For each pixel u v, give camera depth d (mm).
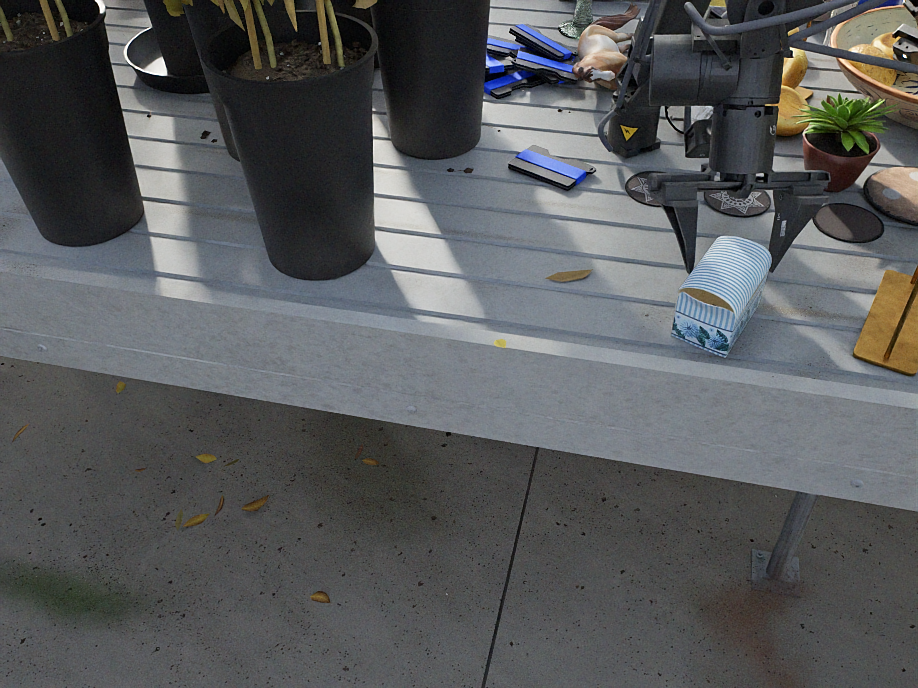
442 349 780
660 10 974
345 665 1390
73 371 1896
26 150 863
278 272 916
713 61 751
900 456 738
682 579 1496
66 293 849
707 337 807
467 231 966
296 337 814
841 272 903
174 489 1654
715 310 778
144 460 1708
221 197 1023
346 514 1606
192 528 1588
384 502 1625
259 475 1676
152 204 1014
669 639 1415
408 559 1533
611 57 1181
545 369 767
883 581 1488
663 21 969
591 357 749
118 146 917
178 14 772
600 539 1559
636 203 1002
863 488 774
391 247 946
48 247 955
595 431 805
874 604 1456
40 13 907
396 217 988
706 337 808
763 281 832
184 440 1745
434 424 852
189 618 1455
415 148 1071
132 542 1567
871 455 745
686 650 1401
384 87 1048
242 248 954
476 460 1697
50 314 876
